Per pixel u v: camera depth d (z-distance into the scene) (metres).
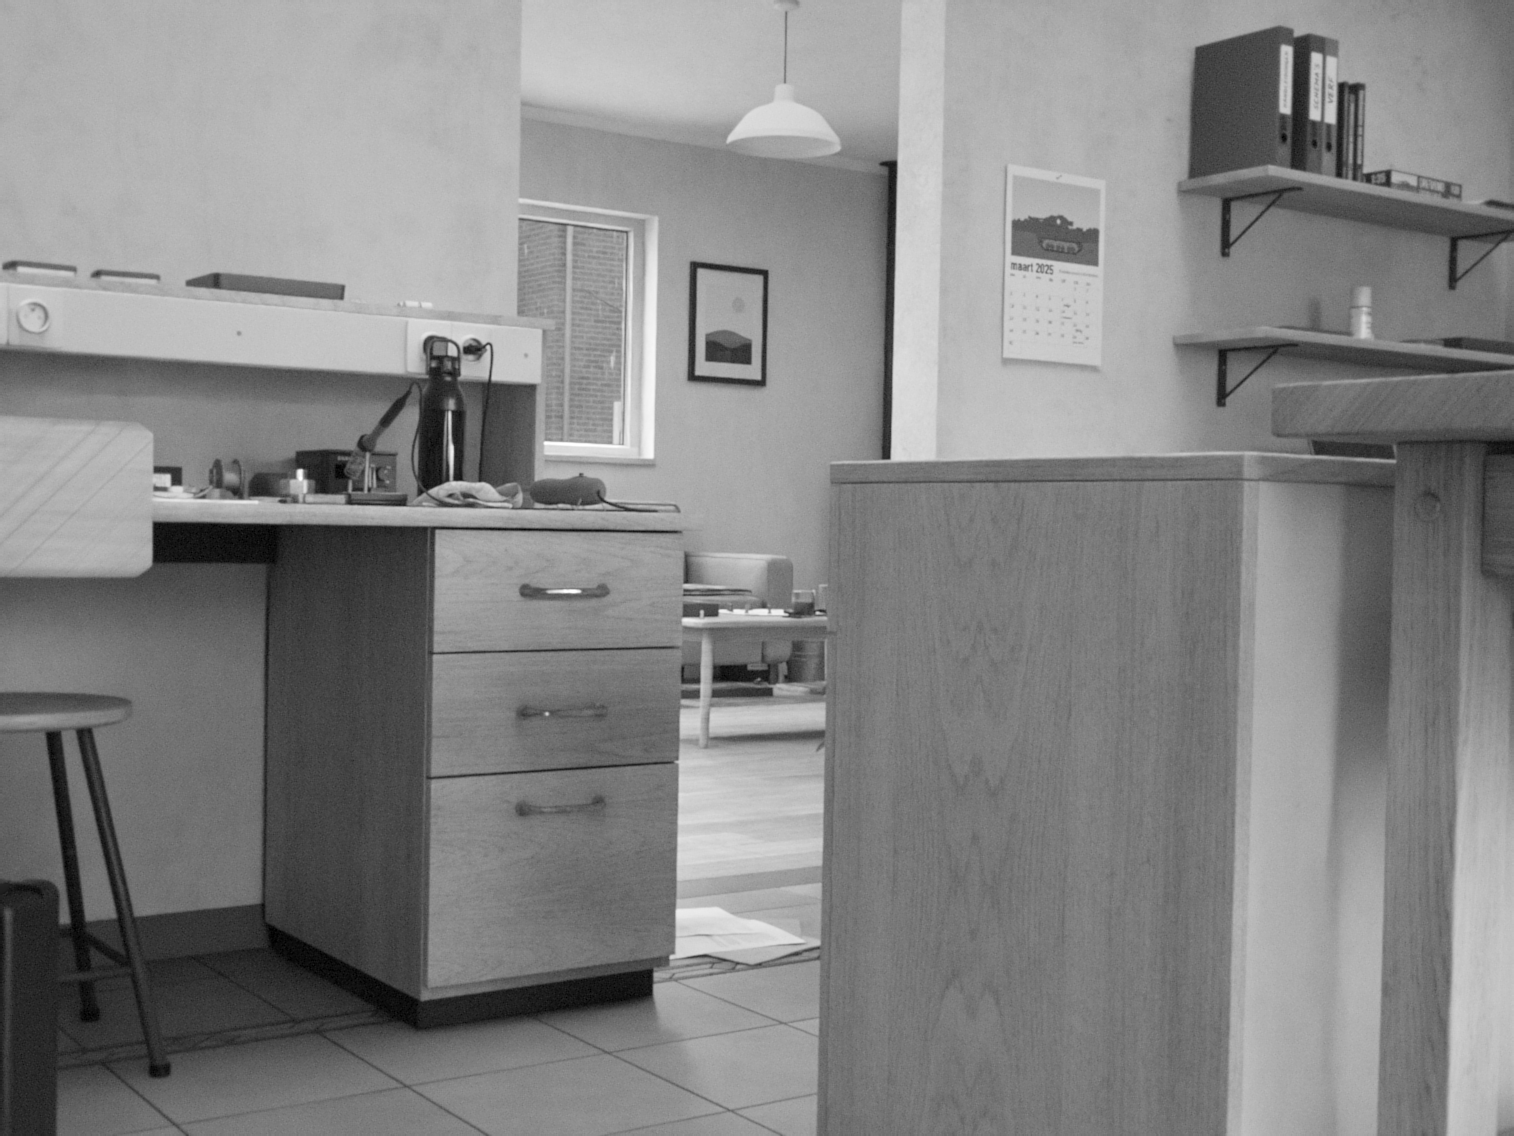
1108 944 1.560
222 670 3.154
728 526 9.031
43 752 2.992
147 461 0.486
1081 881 1.586
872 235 9.478
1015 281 4.141
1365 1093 1.557
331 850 2.943
